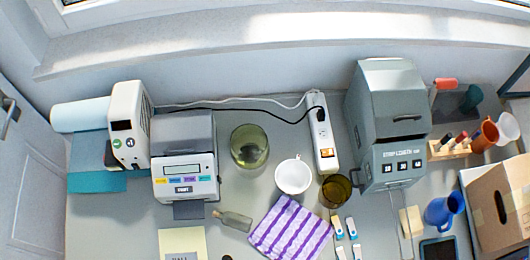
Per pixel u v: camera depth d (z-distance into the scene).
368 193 0.846
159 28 0.802
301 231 0.814
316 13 0.824
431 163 0.910
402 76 0.753
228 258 0.751
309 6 0.836
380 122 0.716
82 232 0.811
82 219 0.828
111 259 0.783
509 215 0.616
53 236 0.956
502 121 0.930
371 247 0.809
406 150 0.752
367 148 0.786
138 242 0.809
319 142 0.898
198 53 0.784
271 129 0.956
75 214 0.833
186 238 0.817
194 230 0.826
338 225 0.825
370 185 0.783
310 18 0.815
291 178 0.885
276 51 0.873
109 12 0.745
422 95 0.731
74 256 0.778
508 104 1.045
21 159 0.801
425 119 0.723
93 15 0.741
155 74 0.899
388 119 0.717
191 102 0.995
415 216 0.833
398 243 0.737
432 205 0.792
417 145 0.753
